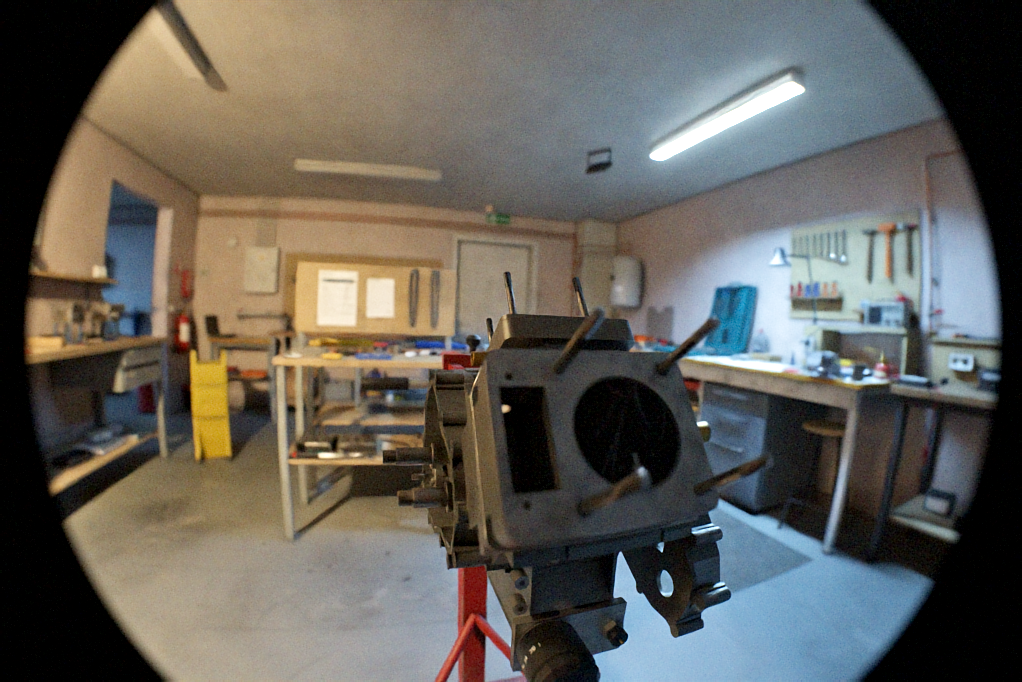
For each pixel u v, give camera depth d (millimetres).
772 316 2987
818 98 1833
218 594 1318
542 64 1926
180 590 1275
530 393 333
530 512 269
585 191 4066
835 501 1748
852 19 1186
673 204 4184
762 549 1870
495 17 1565
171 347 3670
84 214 2139
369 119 2574
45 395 1819
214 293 4207
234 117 2366
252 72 1868
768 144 2523
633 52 1752
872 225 2144
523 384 319
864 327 2201
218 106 2184
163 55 1545
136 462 2383
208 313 4198
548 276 5346
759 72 1734
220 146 2817
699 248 3814
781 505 2390
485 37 1714
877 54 1337
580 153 3098
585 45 1737
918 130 1771
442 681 779
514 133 2800
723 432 2552
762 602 1446
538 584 422
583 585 432
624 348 553
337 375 4674
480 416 332
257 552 1671
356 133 2792
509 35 1694
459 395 534
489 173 3673
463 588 885
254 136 2706
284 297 4435
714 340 3412
